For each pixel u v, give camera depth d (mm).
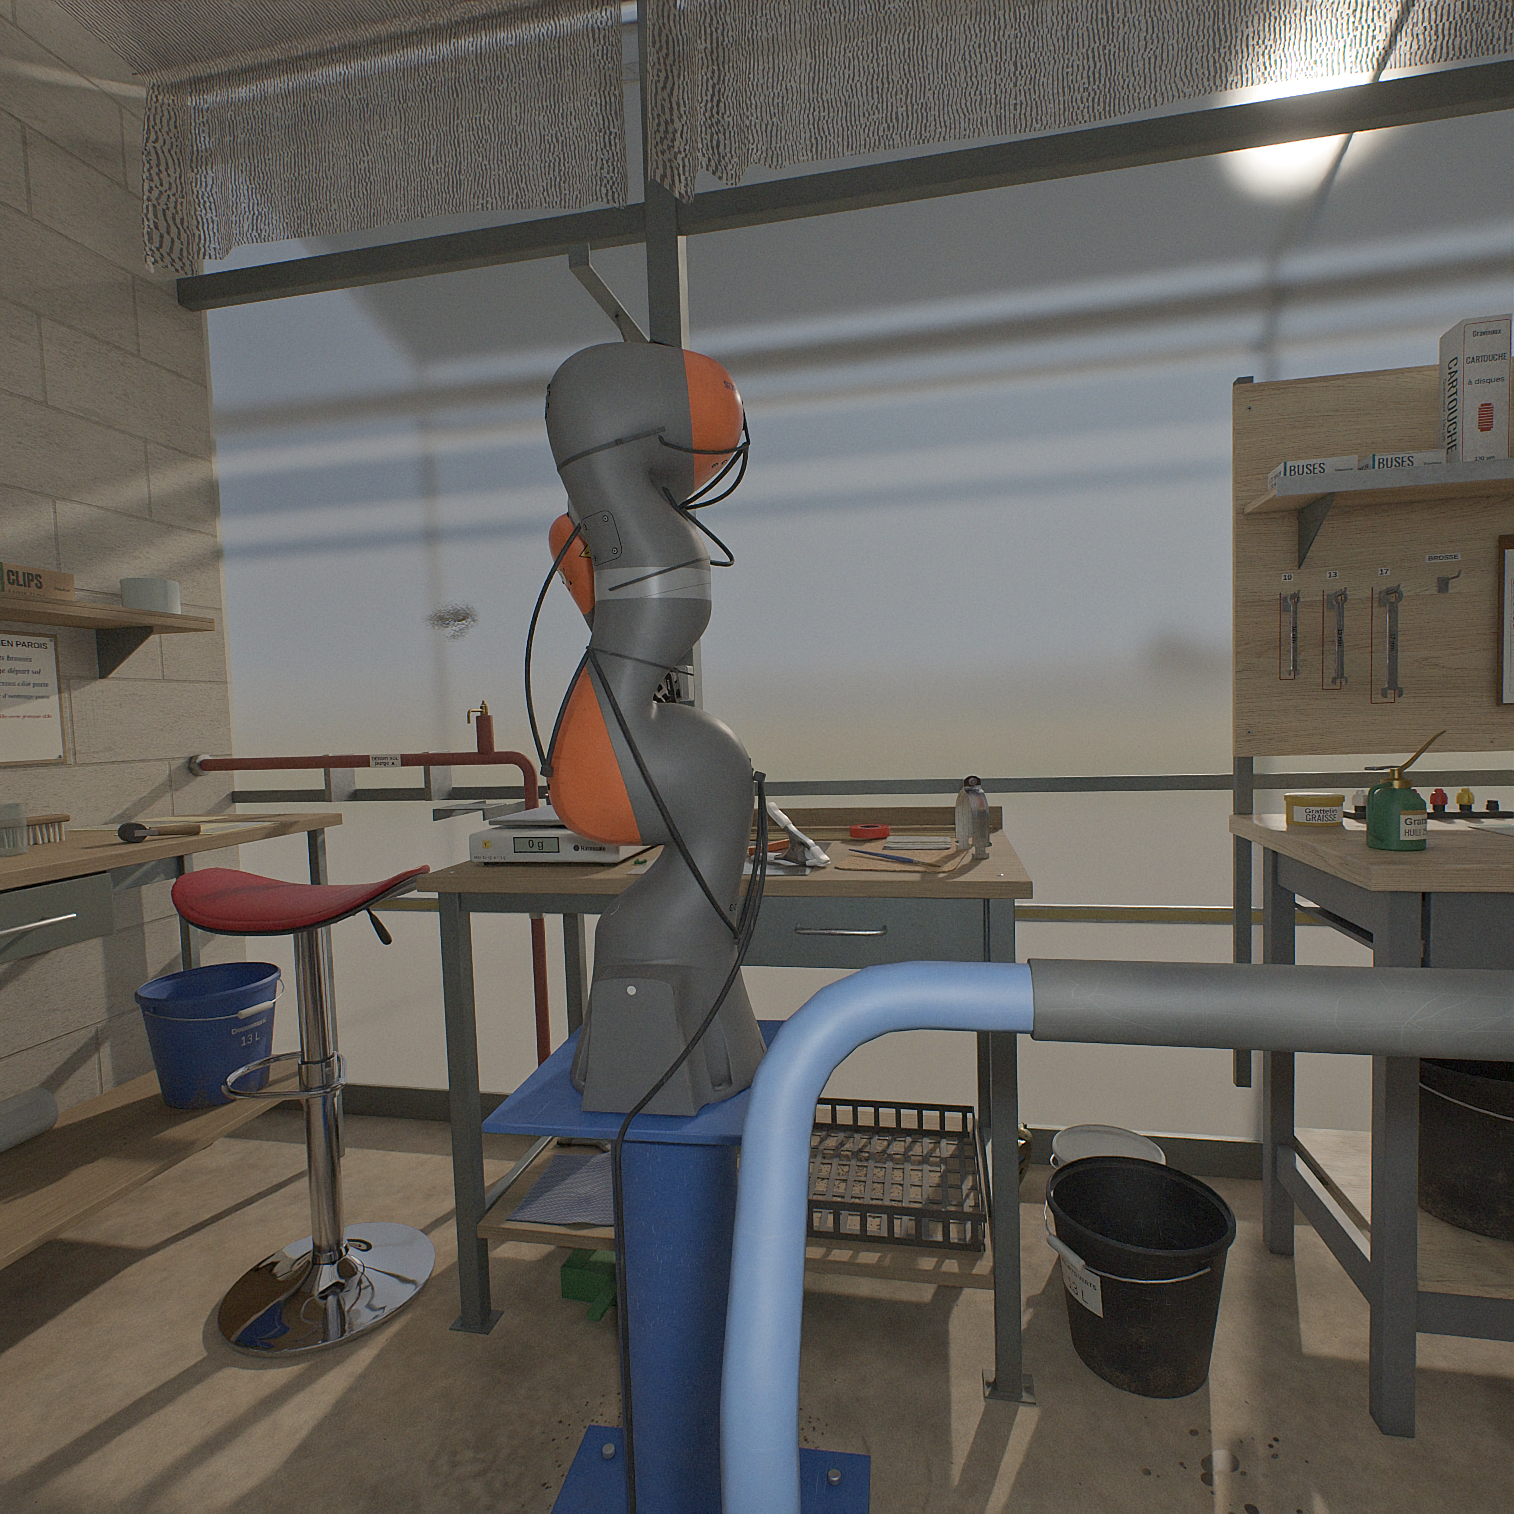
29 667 1930
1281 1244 1712
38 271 1973
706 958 974
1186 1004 287
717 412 942
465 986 1548
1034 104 1755
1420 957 1237
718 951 987
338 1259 1688
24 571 1783
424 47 2014
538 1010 2187
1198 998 287
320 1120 1666
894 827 1868
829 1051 307
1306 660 1696
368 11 1986
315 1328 1566
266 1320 1589
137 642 2065
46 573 1830
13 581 1760
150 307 2256
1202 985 289
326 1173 1675
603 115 1946
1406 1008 274
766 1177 287
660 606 938
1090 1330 1412
